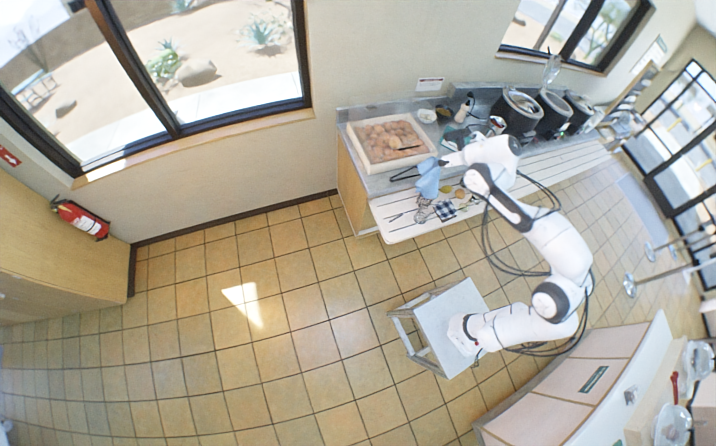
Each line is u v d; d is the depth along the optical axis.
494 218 2.057
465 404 1.250
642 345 0.652
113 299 1.232
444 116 1.316
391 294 1.662
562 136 1.441
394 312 1.341
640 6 0.858
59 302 0.936
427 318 0.983
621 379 0.585
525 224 0.473
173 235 1.753
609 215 2.191
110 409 0.973
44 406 0.748
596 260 1.849
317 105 1.172
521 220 0.479
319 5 0.723
